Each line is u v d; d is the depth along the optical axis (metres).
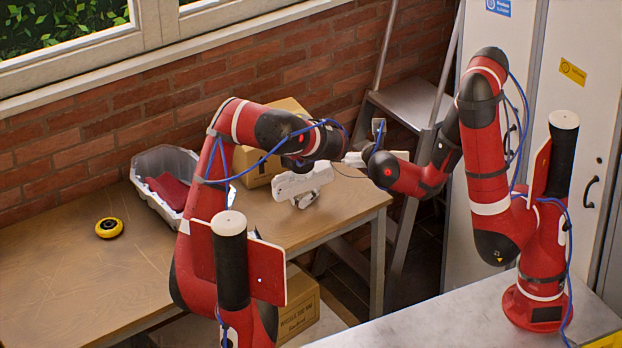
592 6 2.588
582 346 2.671
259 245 2.121
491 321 2.730
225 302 2.181
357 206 2.939
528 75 2.886
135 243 2.805
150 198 2.813
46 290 2.642
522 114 2.959
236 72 3.239
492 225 2.422
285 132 2.282
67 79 2.874
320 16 3.356
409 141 3.945
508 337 2.677
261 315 2.269
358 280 3.902
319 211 2.921
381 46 3.604
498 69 2.369
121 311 2.570
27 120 2.839
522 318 2.711
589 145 2.760
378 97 3.512
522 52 2.873
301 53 3.377
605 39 2.586
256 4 3.201
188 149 3.256
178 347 3.286
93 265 2.726
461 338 2.676
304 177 2.854
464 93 2.318
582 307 2.772
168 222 2.803
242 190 3.015
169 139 3.187
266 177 3.029
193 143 3.258
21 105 2.764
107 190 3.024
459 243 3.460
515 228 2.460
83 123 2.962
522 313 2.724
